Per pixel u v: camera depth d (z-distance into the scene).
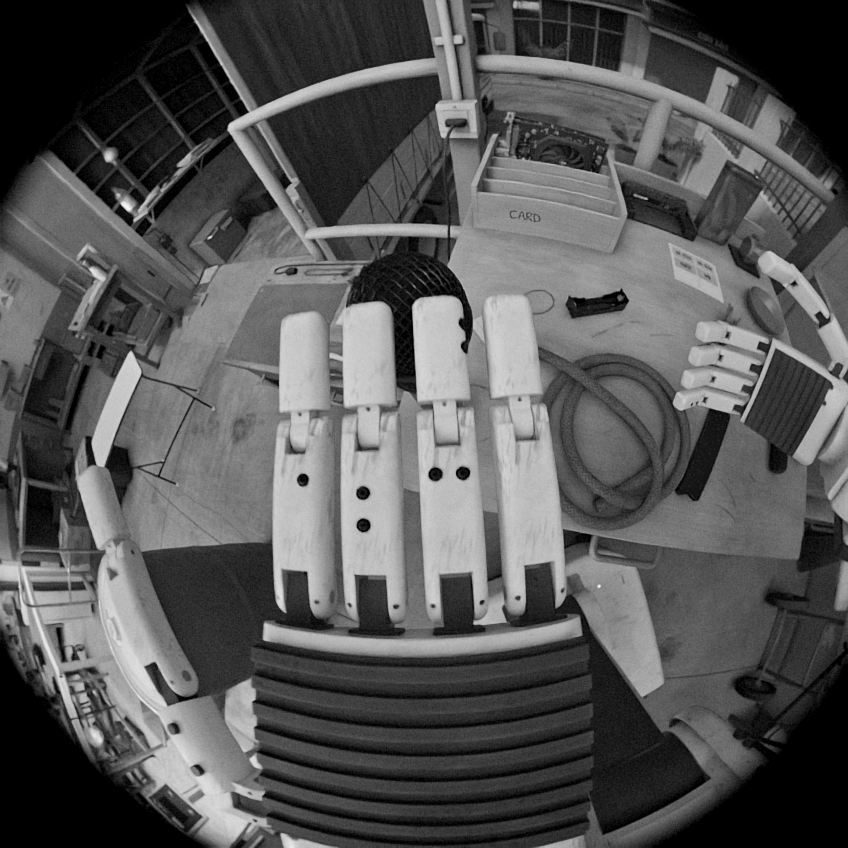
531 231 0.343
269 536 1.120
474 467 0.069
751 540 0.194
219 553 0.679
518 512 0.065
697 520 0.222
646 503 0.221
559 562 0.061
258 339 0.838
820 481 0.199
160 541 1.217
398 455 0.074
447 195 0.415
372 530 0.065
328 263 0.880
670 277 0.301
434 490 0.068
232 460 1.255
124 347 1.283
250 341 0.844
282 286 0.889
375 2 0.389
